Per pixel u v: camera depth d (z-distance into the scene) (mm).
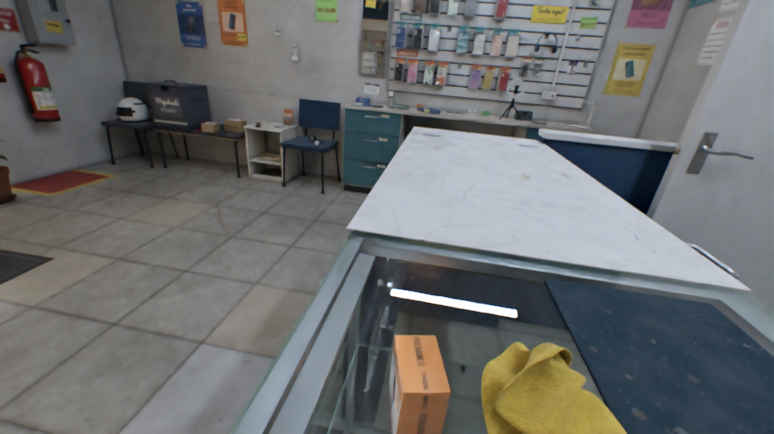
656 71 2834
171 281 1819
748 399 275
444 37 2996
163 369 1312
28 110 2869
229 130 3467
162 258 2012
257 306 1690
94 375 1264
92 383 1233
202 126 3320
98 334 1445
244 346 1449
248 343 1466
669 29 2709
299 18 3162
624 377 285
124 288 1734
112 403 1170
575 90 2977
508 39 2895
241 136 3321
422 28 2924
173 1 3303
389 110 2927
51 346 1368
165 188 3040
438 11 2838
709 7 2404
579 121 3086
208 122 3410
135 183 3092
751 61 1027
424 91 3202
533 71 2977
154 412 1153
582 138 1340
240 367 1349
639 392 272
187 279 1845
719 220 1224
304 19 3158
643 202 1406
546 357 249
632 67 2849
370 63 3191
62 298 1629
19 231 2161
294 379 279
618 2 2699
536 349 266
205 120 3552
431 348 437
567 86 2976
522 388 246
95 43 3330
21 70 2685
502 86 2986
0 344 1357
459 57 3037
